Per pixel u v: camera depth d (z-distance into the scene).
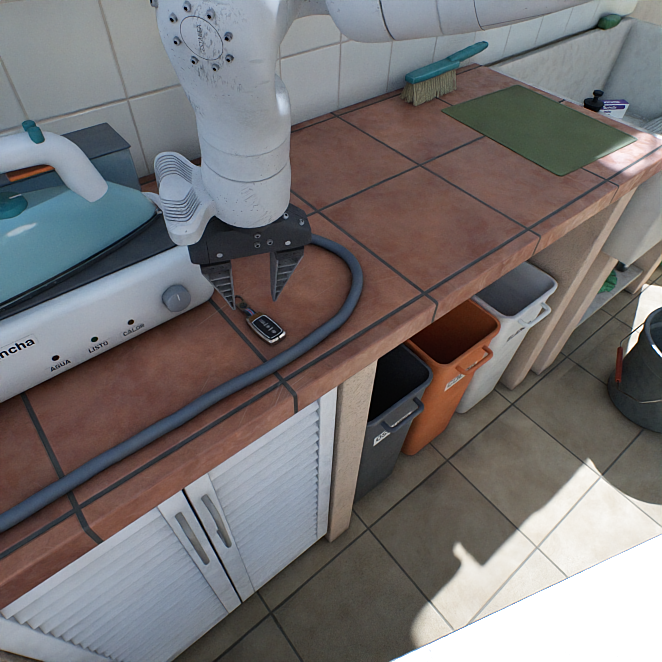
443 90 1.114
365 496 1.384
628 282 1.836
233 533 0.830
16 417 0.534
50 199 0.499
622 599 0.550
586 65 1.568
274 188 0.381
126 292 0.547
